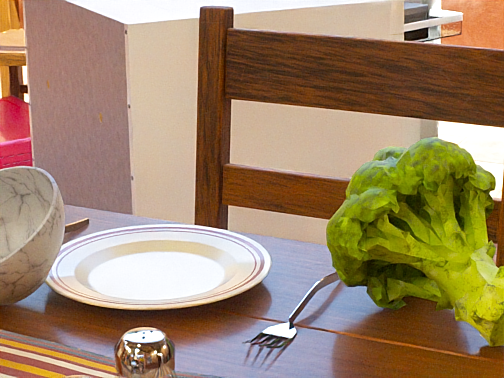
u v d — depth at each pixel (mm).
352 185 857
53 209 892
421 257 846
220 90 1412
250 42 1388
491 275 821
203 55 1413
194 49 1836
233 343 858
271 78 1383
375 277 886
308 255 1024
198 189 1450
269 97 1389
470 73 1265
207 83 1418
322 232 2025
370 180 846
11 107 3439
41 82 2267
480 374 793
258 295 942
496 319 791
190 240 1031
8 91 4108
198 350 848
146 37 1798
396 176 842
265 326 885
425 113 1299
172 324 893
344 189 1364
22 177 962
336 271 958
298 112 1941
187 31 1823
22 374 814
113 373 813
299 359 829
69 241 1075
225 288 920
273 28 1881
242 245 1007
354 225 837
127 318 906
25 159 3087
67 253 1000
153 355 669
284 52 1369
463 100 1275
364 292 941
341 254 850
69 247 1011
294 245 1048
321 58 1348
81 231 1100
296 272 987
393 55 1305
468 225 865
